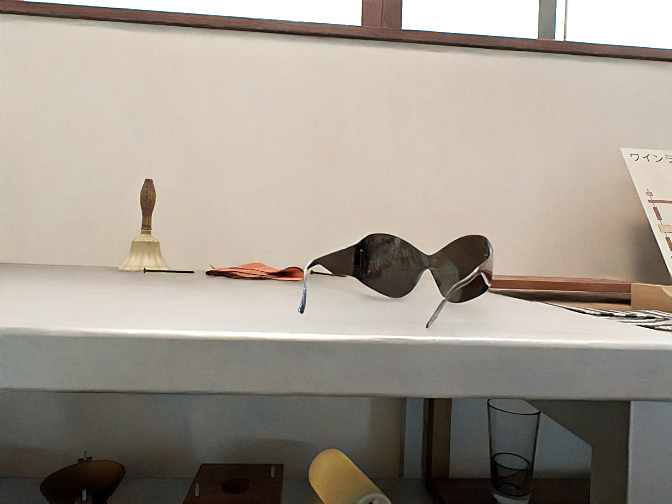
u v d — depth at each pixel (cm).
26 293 36.6
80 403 84.6
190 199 85.9
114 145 84.9
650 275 92.6
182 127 85.7
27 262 83.8
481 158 89.9
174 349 22.7
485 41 88.7
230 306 33.3
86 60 84.4
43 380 22.3
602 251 91.8
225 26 85.1
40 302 31.6
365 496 62.4
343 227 88.0
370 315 31.3
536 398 24.2
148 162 85.3
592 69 91.5
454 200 89.6
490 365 23.9
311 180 87.5
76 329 22.6
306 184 87.5
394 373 23.5
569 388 24.2
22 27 83.6
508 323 30.0
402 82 88.7
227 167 86.4
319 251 87.7
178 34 85.6
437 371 23.7
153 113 85.3
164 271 68.9
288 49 87.1
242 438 86.8
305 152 87.4
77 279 52.1
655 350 24.5
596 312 49.3
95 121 84.6
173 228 85.7
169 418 85.8
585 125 91.5
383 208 88.6
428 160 89.2
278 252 87.1
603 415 29.2
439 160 89.3
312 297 42.0
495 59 90.0
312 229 87.6
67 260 84.4
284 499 73.7
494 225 90.2
